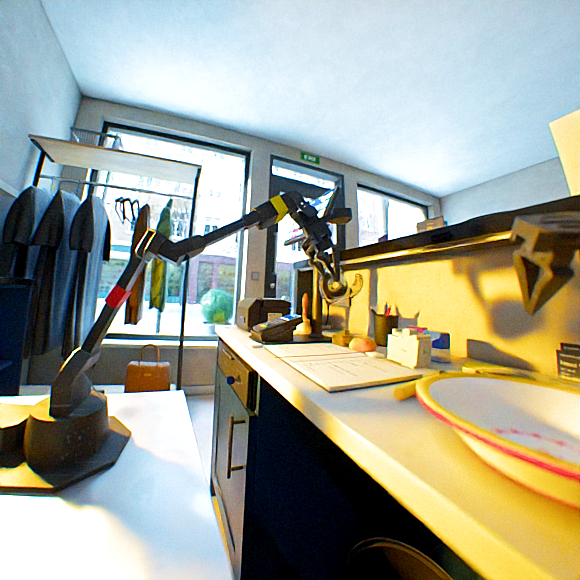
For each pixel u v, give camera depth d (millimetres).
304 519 564
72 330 1142
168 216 1434
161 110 2066
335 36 1341
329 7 1184
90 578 190
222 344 906
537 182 2338
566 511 123
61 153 1434
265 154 2433
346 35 1328
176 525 255
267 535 525
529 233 190
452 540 130
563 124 389
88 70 1624
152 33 1366
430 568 419
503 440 135
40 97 1331
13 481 275
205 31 1356
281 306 924
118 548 221
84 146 1360
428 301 652
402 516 612
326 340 736
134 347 1724
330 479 605
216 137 2264
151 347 1767
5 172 1148
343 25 1272
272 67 1598
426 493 151
